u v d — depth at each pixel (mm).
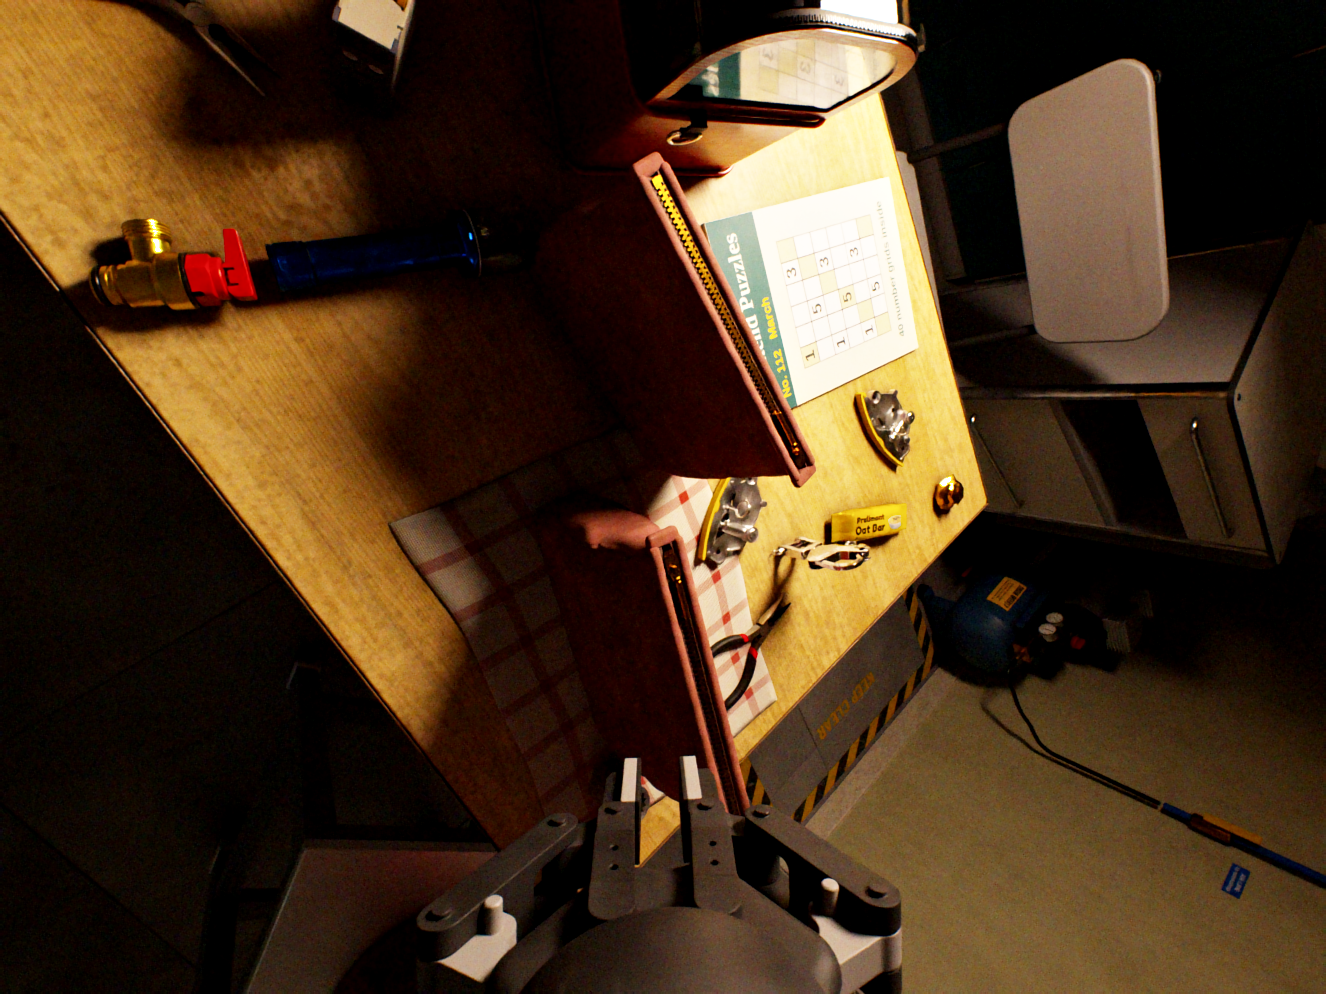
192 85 356
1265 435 1038
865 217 659
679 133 407
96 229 339
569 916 160
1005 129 995
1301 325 1093
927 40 1581
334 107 394
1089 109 889
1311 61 1119
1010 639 1741
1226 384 964
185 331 364
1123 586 1751
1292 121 1174
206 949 765
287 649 1037
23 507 850
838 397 668
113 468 897
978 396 1299
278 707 1037
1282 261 1055
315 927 586
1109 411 1300
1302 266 1067
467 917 160
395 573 439
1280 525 1130
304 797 650
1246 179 1267
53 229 330
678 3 330
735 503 594
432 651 457
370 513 426
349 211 403
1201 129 1278
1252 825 1364
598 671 452
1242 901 1262
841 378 661
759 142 489
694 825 200
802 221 611
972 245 1775
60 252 332
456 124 435
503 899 171
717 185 559
